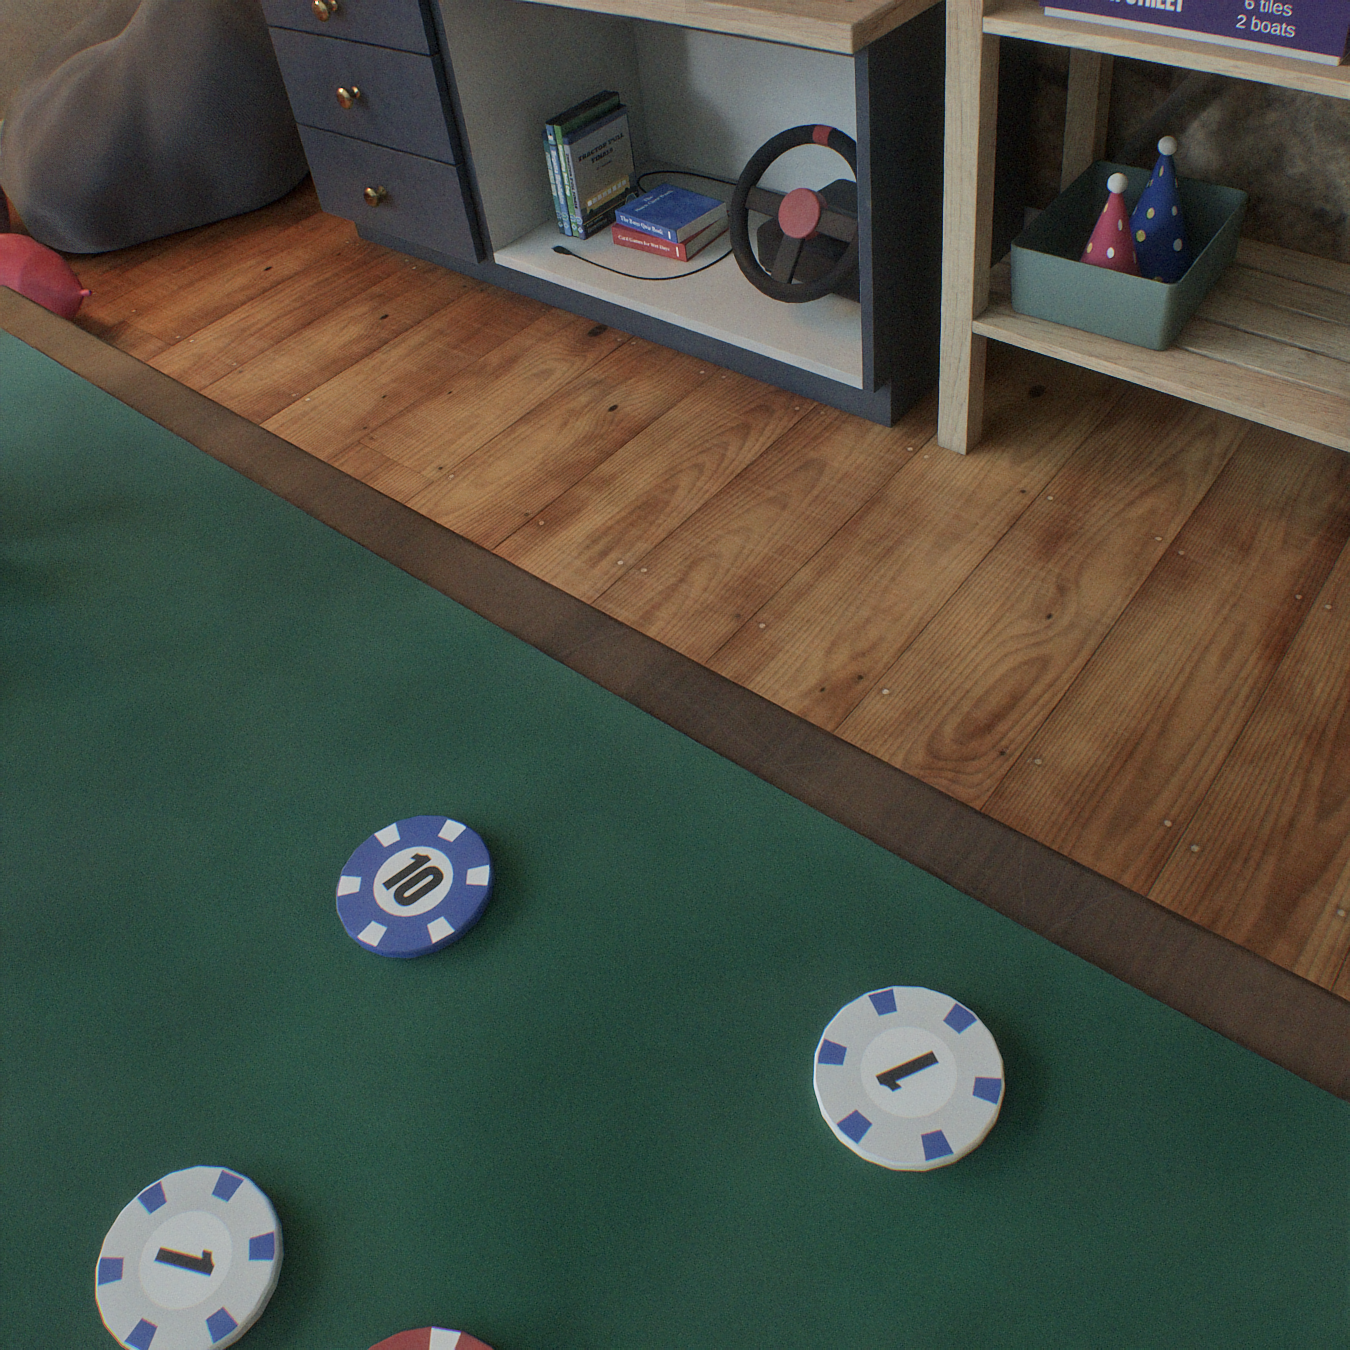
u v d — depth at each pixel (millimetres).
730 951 273
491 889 291
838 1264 219
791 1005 261
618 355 1844
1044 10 1217
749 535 1502
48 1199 241
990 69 1269
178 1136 251
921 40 1357
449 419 1763
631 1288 220
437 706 340
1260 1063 238
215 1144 249
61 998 279
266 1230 230
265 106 2237
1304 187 1487
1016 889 279
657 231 1838
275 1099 256
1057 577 1388
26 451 464
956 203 1366
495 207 1900
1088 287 1362
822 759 314
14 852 314
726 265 1818
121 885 303
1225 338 1366
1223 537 1406
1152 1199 221
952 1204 225
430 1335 213
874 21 1264
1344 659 1246
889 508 1511
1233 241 1449
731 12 1324
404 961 279
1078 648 1303
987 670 1295
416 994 273
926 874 283
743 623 1388
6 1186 243
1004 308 1460
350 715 341
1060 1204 223
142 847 312
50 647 375
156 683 358
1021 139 1644
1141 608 1337
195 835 313
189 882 302
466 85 1770
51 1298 225
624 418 1718
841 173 1887
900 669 1310
